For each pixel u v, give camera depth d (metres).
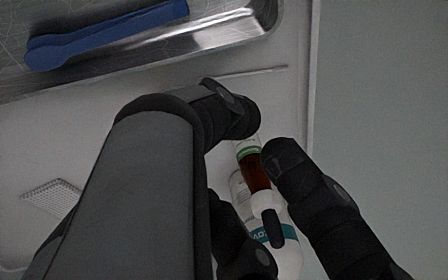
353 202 0.114
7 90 0.249
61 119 0.299
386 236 0.477
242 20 0.252
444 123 0.582
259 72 0.295
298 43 0.284
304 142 0.377
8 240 0.424
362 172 0.544
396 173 0.535
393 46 0.721
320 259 0.103
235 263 0.123
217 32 0.250
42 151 0.324
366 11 0.811
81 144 0.326
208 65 0.284
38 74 0.253
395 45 0.722
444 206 0.493
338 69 0.701
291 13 0.263
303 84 0.316
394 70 0.677
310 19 0.259
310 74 0.296
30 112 0.288
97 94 0.286
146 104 0.067
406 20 0.769
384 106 0.623
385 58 0.702
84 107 0.294
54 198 0.371
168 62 0.245
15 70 0.255
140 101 0.069
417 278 0.439
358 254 0.094
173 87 0.292
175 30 0.253
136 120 0.061
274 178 0.119
